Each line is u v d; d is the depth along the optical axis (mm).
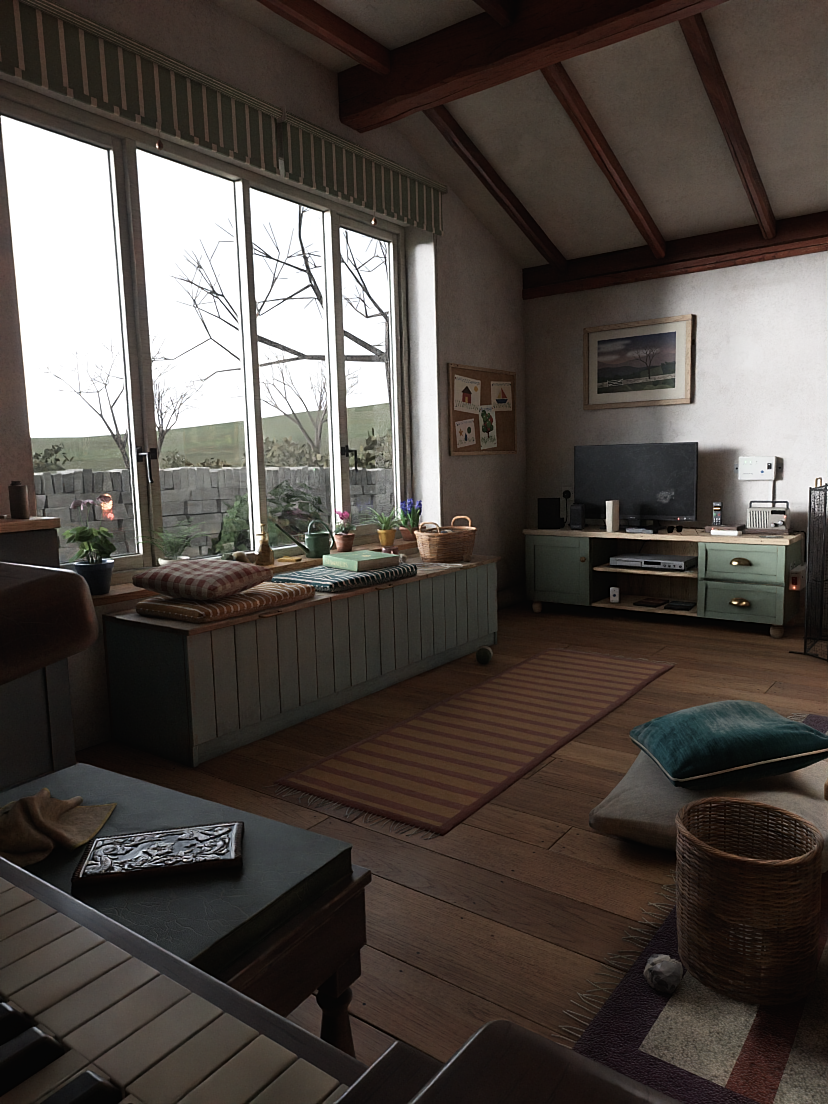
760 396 4281
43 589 139
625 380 4703
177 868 868
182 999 365
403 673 3430
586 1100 230
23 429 2504
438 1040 1325
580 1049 1291
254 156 3175
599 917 1659
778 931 1359
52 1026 349
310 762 2542
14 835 916
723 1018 1353
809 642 3922
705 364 4433
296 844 932
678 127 3598
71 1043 338
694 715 2022
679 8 2758
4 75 2574
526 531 4756
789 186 3857
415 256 4320
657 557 4472
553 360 4981
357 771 2444
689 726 1973
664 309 4535
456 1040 1324
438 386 4333
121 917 794
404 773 2417
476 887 1784
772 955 1368
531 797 2240
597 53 3272
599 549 4616
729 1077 1228
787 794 1849
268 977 796
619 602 4572
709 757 1847
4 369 2448
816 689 3167
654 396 4611
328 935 878
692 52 3094
